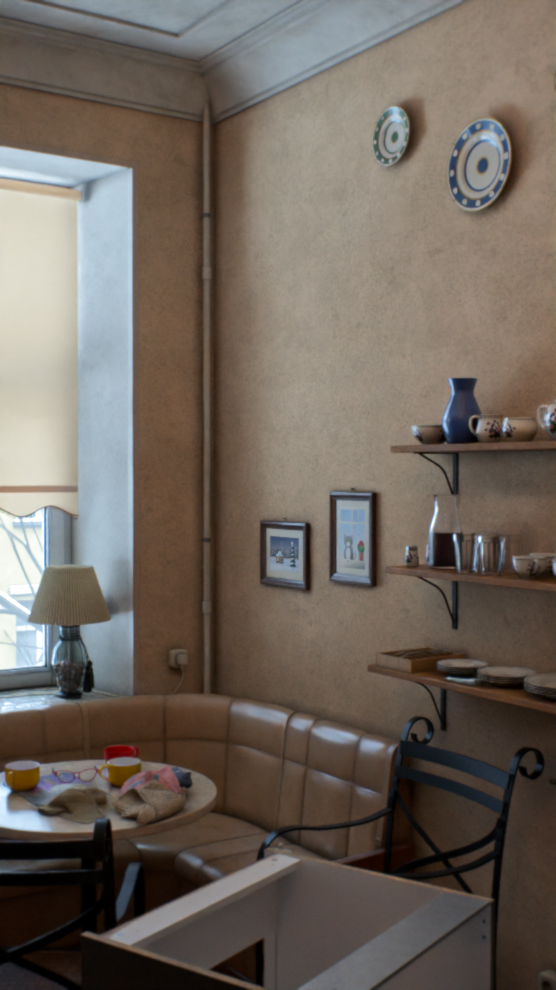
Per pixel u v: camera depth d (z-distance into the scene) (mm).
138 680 4472
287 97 4176
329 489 3995
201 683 4635
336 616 3972
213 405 4639
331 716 4004
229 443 4545
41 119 4200
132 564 4448
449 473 3484
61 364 4596
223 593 4599
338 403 3945
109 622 4562
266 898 2529
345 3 3709
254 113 4361
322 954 2494
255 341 4377
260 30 4038
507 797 3063
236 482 4505
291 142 4159
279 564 4247
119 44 4178
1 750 4014
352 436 3882
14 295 4479
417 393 3602
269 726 4127
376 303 3765
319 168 4018
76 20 3968
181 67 4366
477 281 3372
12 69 4098
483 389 3358
